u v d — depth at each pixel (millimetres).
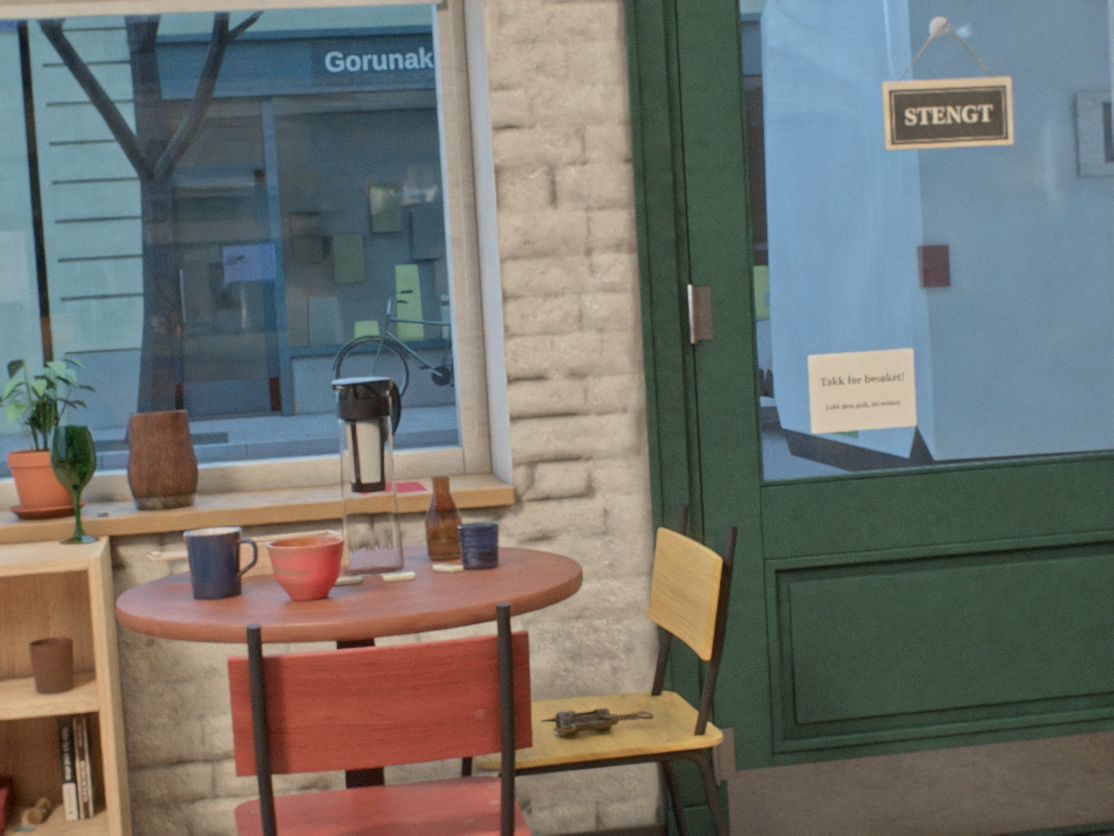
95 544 3347
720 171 3639
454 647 2428
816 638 3739
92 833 3238
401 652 2414
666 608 3258
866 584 3750
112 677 3283
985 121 3717
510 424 3601
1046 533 3803
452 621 2605
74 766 3329
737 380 3672
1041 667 3825
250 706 2404
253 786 3560
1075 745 3843
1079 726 3843
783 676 3740
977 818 3816
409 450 3866
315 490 3707
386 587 2820
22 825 3312
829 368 3722
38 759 3452
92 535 3445
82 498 3726
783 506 3705
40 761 3453
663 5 3593
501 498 3570
